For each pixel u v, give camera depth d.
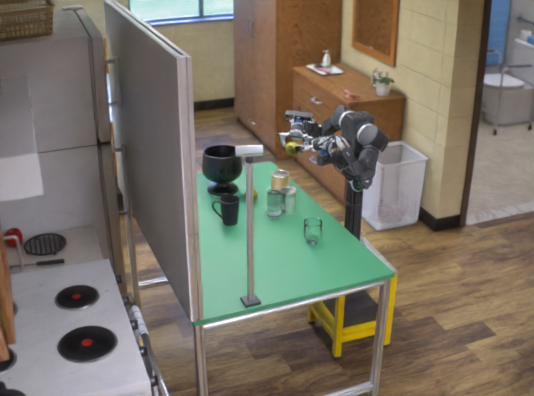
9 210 2.758
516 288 4.018
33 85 2.590
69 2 6.106
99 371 1.984
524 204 5.068
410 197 4.664
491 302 3.887
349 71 5.368
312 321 3.704
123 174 2.930
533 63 6.522
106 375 1.969
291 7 5.297
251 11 5.795
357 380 3.285
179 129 2.087
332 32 5.514
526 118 6.783
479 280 4.107
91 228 2.884
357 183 2.887
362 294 3.533
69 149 2.753
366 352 3.486
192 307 2.365
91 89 2.686
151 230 2.785
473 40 4.153
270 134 5.814
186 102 2.063
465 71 4.227
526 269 4.216
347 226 3.326
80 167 2.801
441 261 4.318
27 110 1.853
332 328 3.439
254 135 6.365
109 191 2.894
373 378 2.923
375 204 4.642
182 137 2.095
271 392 3.207
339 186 4.980
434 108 4.454
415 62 4.579
